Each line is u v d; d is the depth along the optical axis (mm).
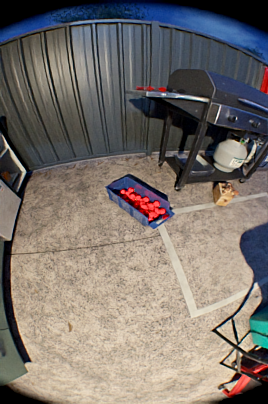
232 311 547
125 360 371
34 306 596
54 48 309
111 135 1298
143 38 326
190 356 356
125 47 427
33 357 288
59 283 725
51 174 1419
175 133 1385
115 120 1143
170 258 835
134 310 626
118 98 928
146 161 1515
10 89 541
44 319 543
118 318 591
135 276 768
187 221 1010
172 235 941
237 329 440
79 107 924
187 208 1087
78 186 1272
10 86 514
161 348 432
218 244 877
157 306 637
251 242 860
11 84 500
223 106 420
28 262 802
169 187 1242
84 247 895
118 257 850
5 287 651
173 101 488
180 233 949
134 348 442
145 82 784
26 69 420
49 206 1125
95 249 886
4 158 1058
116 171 1401
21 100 689
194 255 839
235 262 776
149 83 809
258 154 1201
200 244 887
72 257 846
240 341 357
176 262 816
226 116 472
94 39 300
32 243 900
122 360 371
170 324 550
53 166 1523
